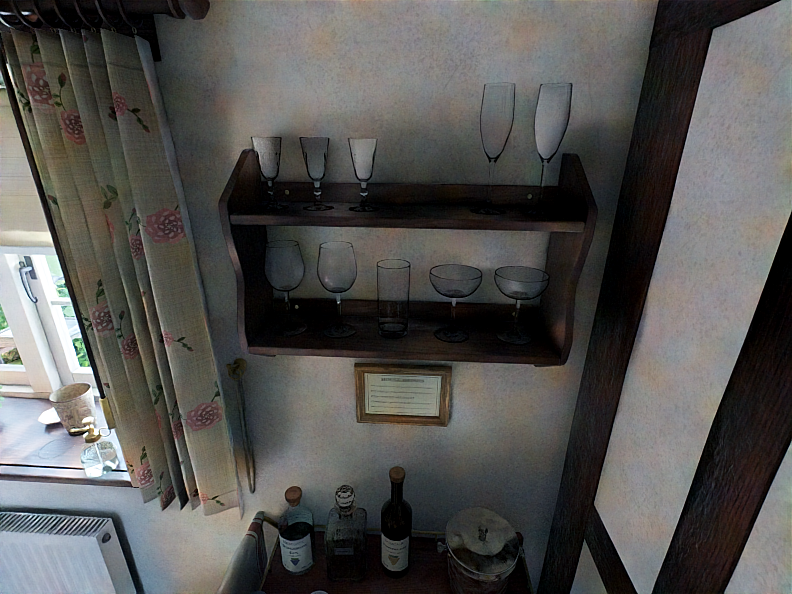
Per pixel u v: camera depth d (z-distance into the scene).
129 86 0.663
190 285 0.811
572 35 0.700
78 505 1.195
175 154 0.744
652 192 0.678
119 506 1.187
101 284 0.810
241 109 0.774
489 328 0.857
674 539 0.596
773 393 0.440
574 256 0.695
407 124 0.767
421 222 0.666
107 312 0.830
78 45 0.646
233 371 0.942
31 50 0.647
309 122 0.775
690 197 0.591
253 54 0.739
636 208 0.726
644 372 0.695
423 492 1.100
